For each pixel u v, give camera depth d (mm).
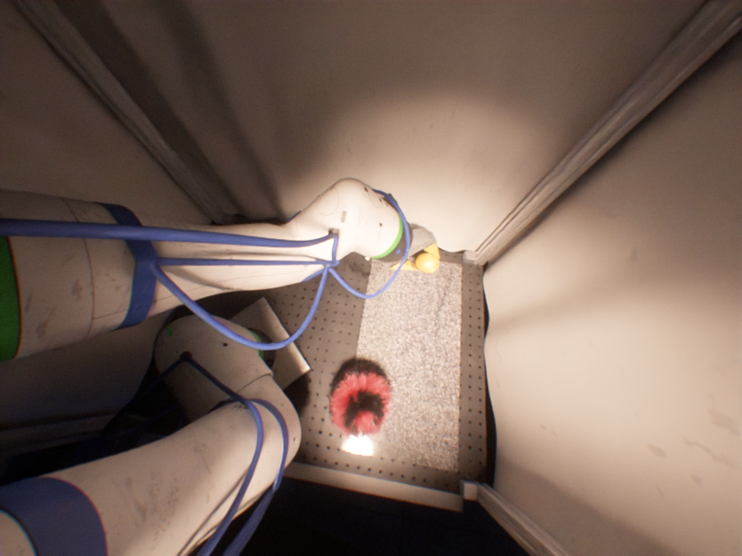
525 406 504
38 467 1116
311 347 679
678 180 297
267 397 410
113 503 148
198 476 212
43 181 411
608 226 380
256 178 665
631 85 332
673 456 266
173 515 177
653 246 318
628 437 311
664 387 276
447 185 573
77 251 181
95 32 399
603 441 343
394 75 384
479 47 335
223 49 388
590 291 394
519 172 504
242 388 411
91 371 517
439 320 711
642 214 334
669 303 280
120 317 216
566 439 404
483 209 606
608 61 329
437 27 325
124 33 384
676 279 280
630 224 349
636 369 306
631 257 343
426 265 654
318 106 445
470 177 538
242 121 495
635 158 348
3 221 102
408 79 388
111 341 559
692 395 253
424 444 596
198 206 756
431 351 678
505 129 427
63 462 1127
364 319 708
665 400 275
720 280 243
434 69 367
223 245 299
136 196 566
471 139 464
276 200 717
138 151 555
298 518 1218
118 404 595
